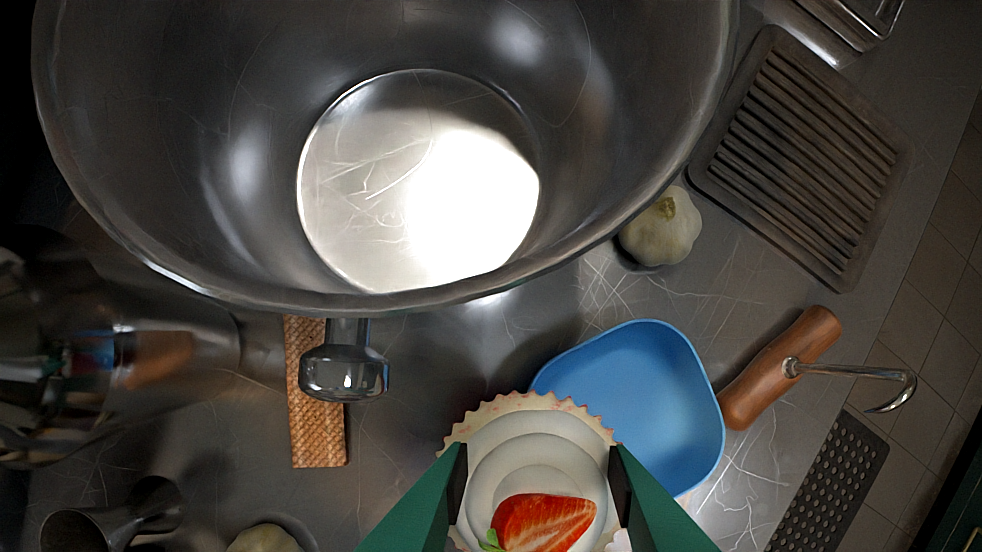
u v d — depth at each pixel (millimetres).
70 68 93
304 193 261
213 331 238
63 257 127
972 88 286
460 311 296
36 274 117
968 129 1128
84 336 133
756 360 312
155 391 188
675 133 118
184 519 306
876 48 273
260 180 216
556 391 309
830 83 276
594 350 300
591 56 179
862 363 337
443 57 238
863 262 310
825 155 290
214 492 304
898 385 1318
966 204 1193
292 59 195
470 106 259
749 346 324
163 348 183
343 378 145
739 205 291
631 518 141
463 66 244
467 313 297
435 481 141
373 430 308
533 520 152
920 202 309
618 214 119
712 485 347
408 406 307
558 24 181
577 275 299
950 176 1164
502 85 248
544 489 159
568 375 306
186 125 152
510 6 186
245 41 163
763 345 325
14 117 201
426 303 118
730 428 322
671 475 317
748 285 313
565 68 200
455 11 199
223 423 294
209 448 297
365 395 151
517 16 191
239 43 161
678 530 119
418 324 295
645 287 306
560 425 171
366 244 274
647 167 122
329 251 272
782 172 292
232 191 187
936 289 1254
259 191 215
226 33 151
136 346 161
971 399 1365
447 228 278
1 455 128
